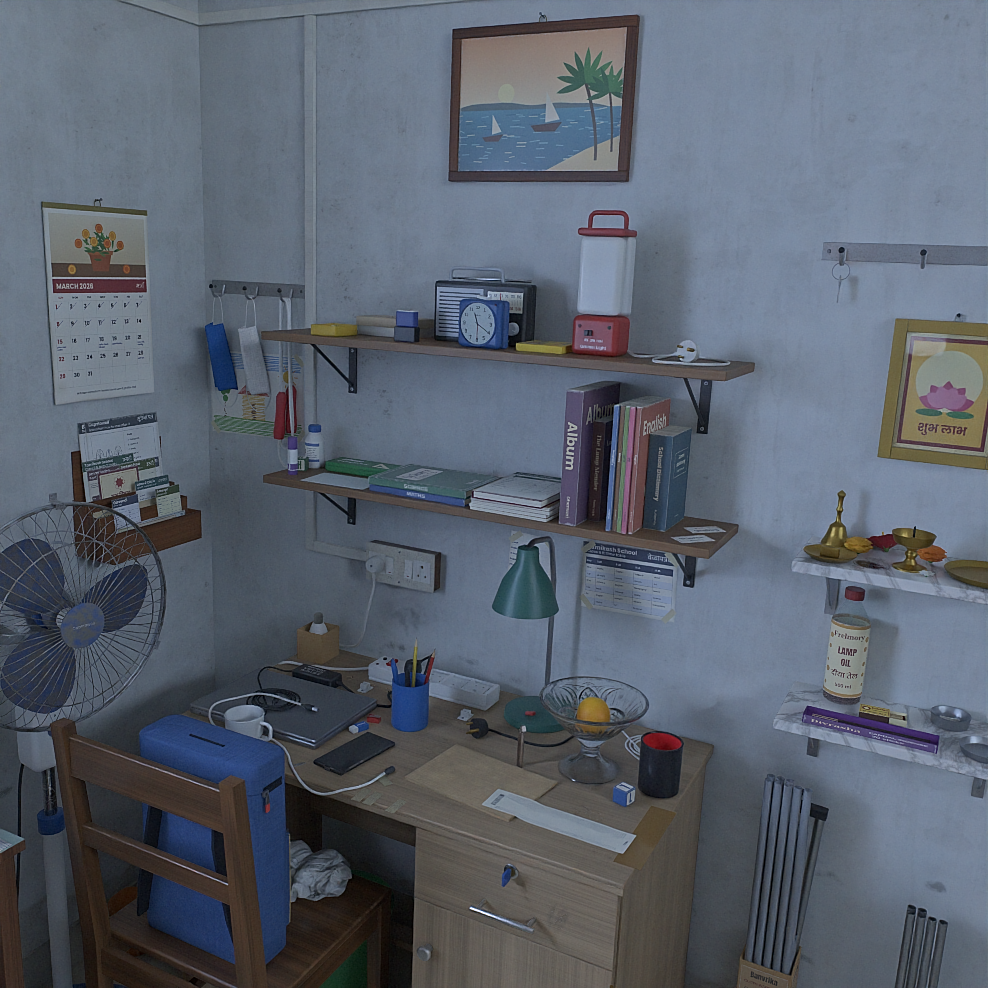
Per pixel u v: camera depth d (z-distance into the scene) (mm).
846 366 1804
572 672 2187
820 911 2022
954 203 1676
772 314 1847
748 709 2013
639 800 1813
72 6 2023
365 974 2198
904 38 1665
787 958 1944
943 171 1674
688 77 1838
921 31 1651
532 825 1718
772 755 2008
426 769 1883
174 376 2418
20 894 2221
